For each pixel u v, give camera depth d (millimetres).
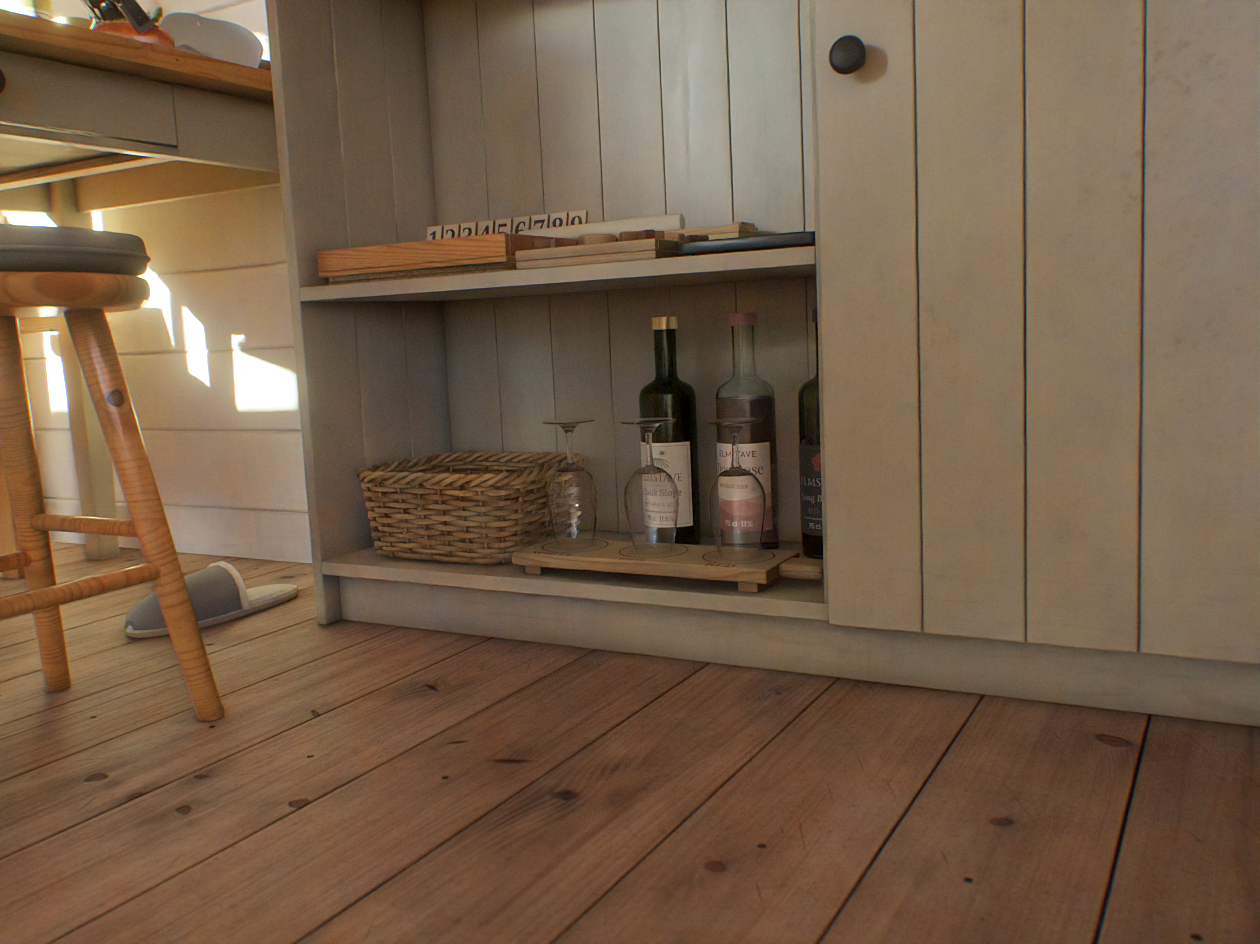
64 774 1011
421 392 1656
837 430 1088
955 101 993
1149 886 728
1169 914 693
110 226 2059
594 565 1286
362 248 1409
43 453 2251
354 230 1526
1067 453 987
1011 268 989
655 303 1516
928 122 1007
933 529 1054
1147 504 960
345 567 1462
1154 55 913
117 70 1366
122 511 2151
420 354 1653
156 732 1110
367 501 1475
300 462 1901
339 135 1497
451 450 1722
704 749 997
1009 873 752
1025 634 1028
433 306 1677
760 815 859
